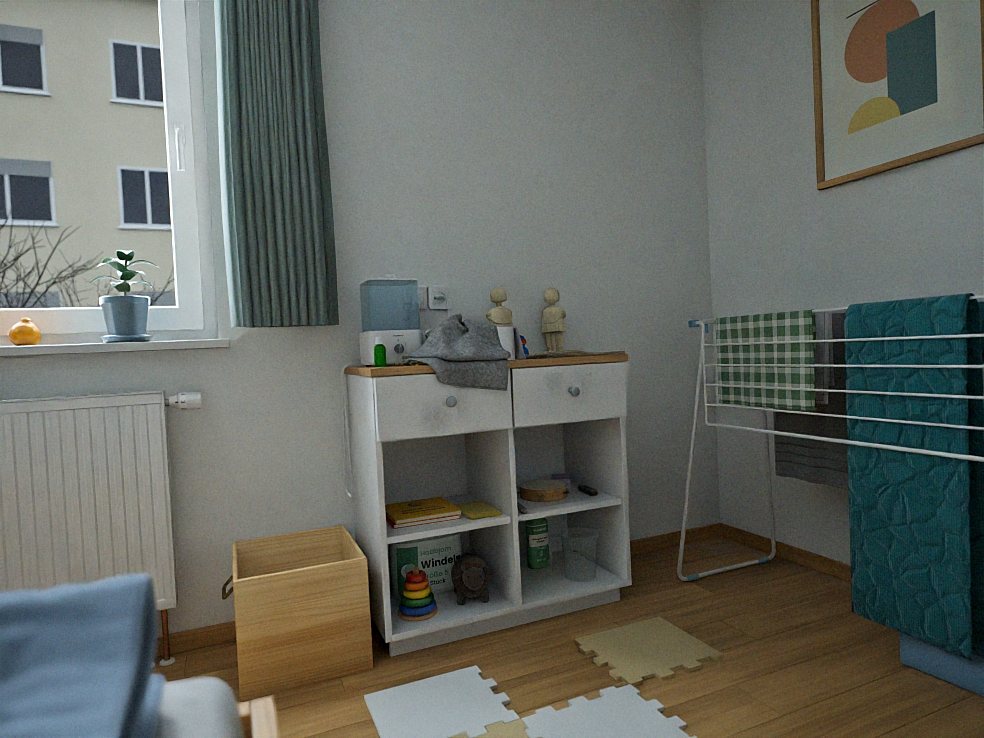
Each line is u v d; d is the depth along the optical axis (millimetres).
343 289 1976
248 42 1736
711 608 1907
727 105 2444
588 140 2338
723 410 2553
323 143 1869
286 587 1549
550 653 1675
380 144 2022
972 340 1347
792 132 2177
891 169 1858
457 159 2128
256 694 1522
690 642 1678
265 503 1886
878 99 1882
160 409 1692
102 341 1858
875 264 1927
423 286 2071
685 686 1484
